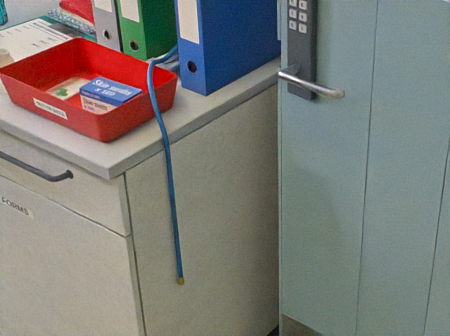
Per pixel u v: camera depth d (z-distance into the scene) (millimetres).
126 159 1609
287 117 1809
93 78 1856
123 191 1637
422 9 1485
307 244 1967
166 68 1868
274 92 1956
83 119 1622
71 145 1633
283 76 1648
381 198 1757
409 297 1847
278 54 1994
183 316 1966
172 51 1869
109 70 1842
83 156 1606
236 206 1991
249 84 1877
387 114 1643
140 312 1822
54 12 2088
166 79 1758
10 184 1847
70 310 1970
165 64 1872
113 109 1605
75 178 1691
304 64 1679
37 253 1928
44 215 1829
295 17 1632
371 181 1751
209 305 2045
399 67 1573
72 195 1727
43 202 1805
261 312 2282
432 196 1673
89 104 1713
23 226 1904
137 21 1828
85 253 1809
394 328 1924
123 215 1663
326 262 1957
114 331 1900
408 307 1864
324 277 1986
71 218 1773
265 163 2032
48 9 2152
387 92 1617
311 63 1672
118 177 1611
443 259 1734
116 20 1867
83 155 1606
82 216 1749
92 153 1613
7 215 1921
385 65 1590
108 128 1620
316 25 1636
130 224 1697
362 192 1782
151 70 1707
